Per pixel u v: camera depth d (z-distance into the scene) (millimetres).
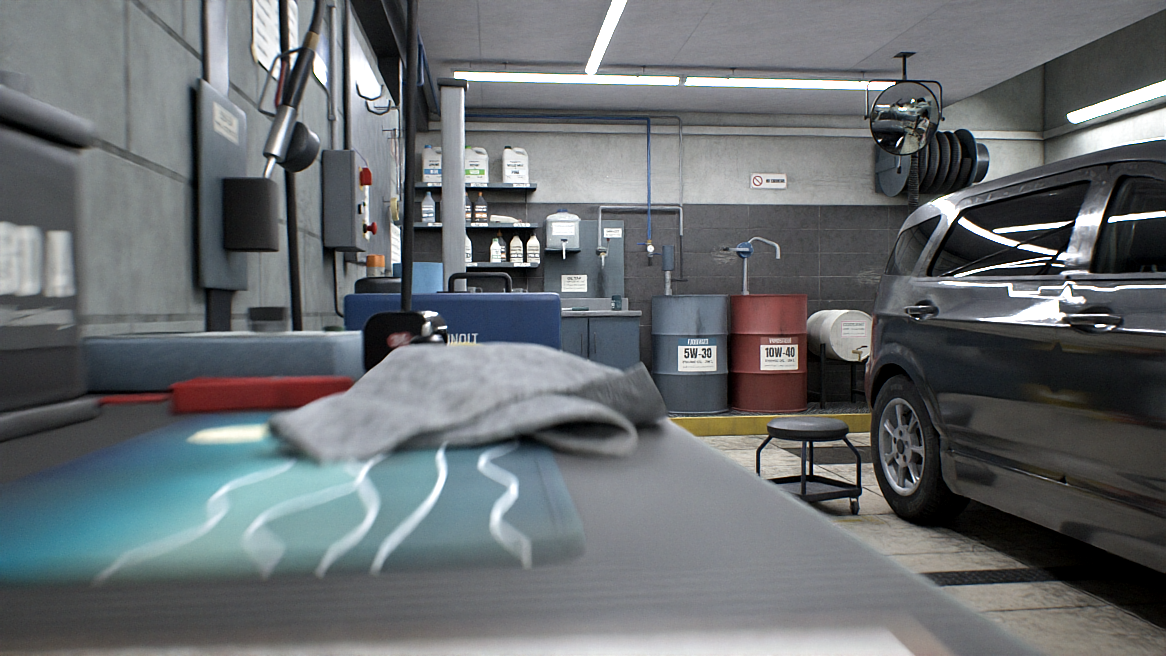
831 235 7089
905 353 3568
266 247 1543
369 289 2638
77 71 1048
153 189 1281
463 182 2272
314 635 154
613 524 233
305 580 186
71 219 452
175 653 136
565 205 6841
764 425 6189
